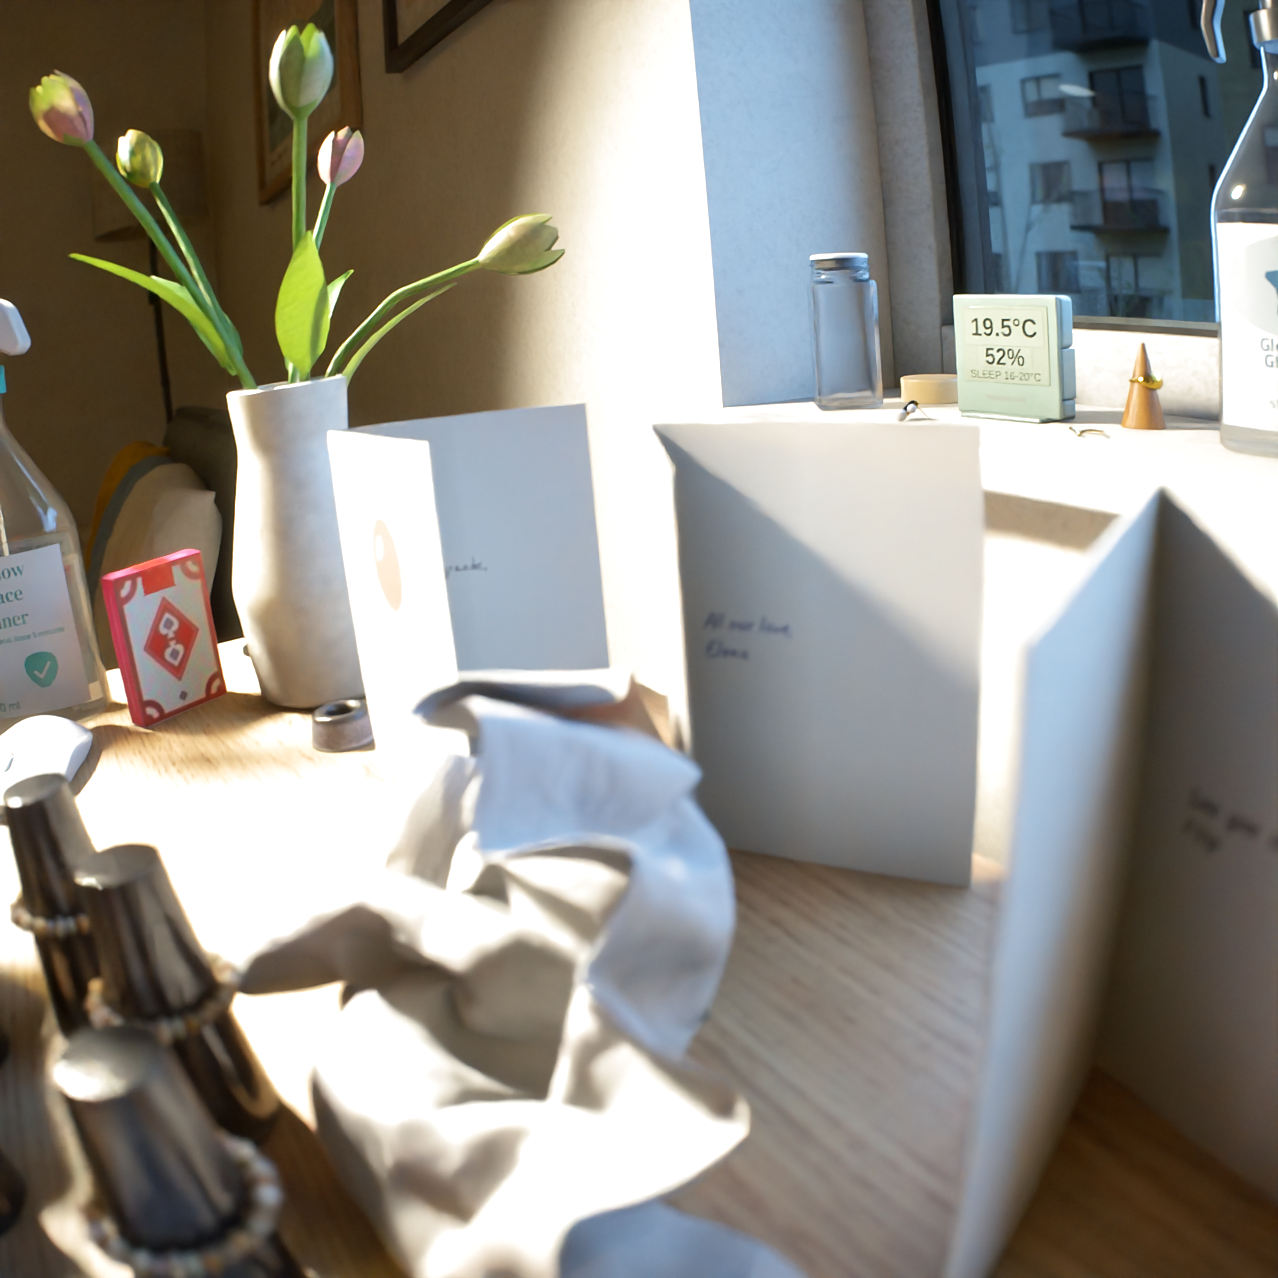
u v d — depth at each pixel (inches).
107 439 103.42
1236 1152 8.30
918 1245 8.35
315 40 16.09
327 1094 8.90
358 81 51.12
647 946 8.51
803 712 14.85
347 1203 9.31
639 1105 8.57
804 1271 8.24
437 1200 8.08
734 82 27.29
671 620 12.04
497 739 9.35
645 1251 8.26
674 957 9.21
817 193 29.60
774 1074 11.06
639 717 14.04
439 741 17.07
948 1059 10.92
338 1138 8.85
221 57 88.49
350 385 63.00
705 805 16.17
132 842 9.84
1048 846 5.98
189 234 102.68
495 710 9.49
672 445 14.58
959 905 13.95
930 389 27.50
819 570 14.08
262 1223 6.84
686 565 15.06
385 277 53.08
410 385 52.74
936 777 14.13
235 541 22.78
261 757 20.88
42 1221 8.50
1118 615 7.09
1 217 90.45
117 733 22.69
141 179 22.46
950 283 30.18
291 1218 9.05
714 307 28.71
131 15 91.36
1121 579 7.06
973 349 24.14
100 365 101.04
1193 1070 8.89
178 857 16.77
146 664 22.74
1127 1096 9.77
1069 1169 8.93
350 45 50.26
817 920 14.02
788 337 30.20
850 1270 8.18
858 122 29.79
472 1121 8.23
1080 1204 8.44
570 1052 8.95
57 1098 10.55
